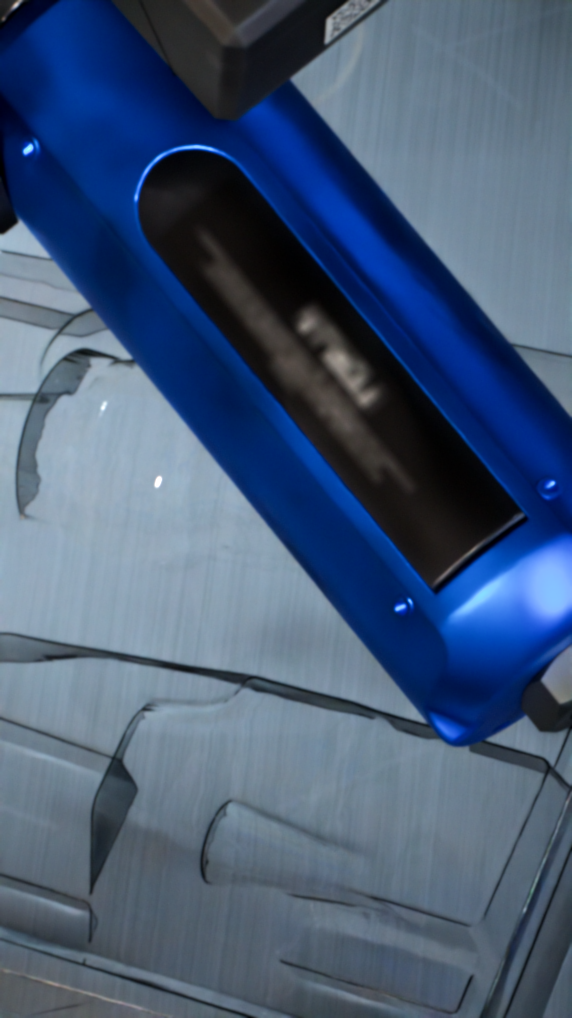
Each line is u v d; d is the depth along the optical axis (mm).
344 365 362
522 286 583
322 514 367
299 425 364
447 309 371
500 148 598
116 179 368
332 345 362
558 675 370
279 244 365
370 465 361
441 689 368
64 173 371
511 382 370
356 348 362
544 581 359
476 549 359
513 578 358
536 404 371
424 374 362
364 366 362
